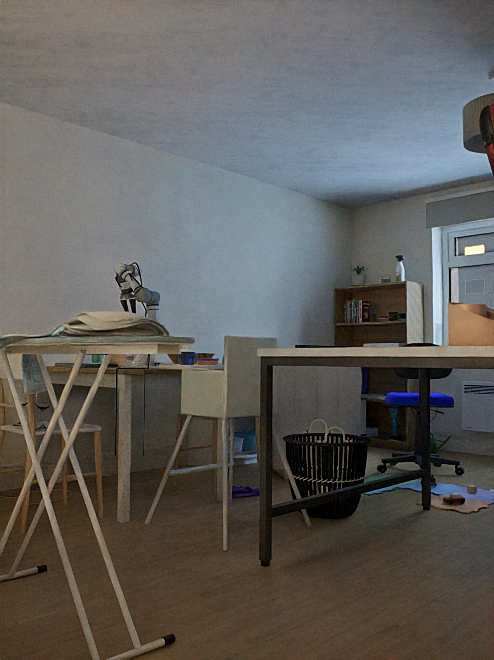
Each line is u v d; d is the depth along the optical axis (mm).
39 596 1973
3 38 2902
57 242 3870
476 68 3169
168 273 4493
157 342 1403
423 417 3205
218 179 4883
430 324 5489
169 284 4496
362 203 5964
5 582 2091
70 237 3937
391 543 2592
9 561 2310
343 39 2901
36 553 2412
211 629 1747
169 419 4451
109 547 2505
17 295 3671
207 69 3220
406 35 2856
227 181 4953
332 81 3348
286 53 3043
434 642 1669
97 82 3378
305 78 3315
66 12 2682
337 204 6008
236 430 4881
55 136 3884
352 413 4089
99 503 2966
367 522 2931
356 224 6128
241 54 3057
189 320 4619
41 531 2722
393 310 5736
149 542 2582
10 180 3663
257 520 2957
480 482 3907
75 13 2691
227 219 4938
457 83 3347
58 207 3883
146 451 4279
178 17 2723
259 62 3139
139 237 4321
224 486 2574
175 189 4567
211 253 4802
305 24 2773
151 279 4382
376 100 3587
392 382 5707
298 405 4036
